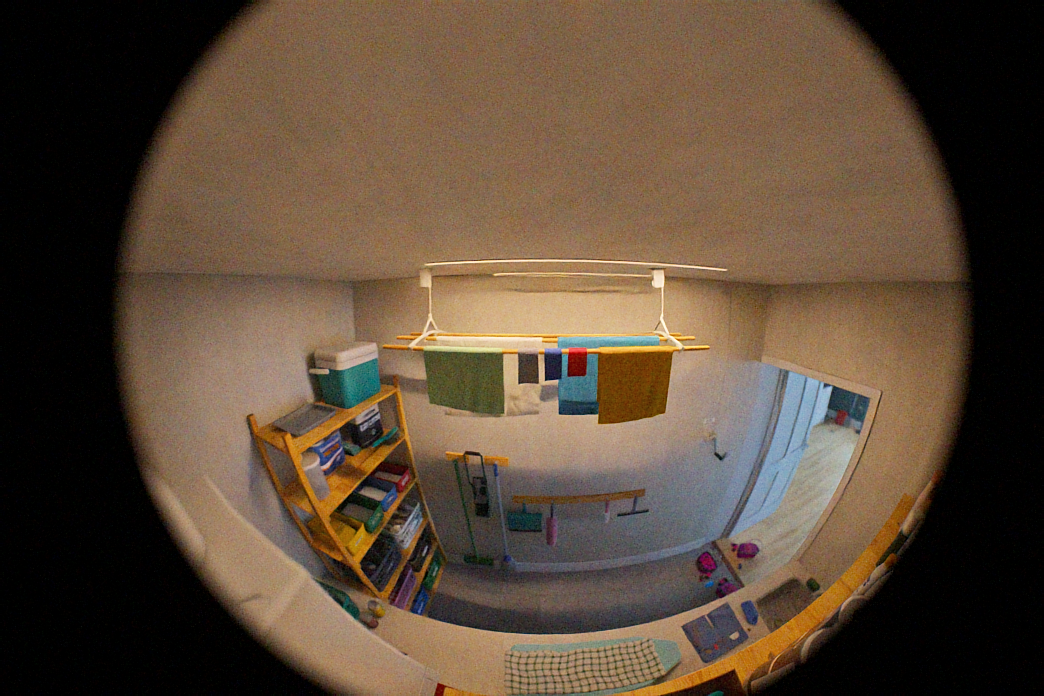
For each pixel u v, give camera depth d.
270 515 0.423
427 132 0.150
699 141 0.148
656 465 1.372
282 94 0.054
